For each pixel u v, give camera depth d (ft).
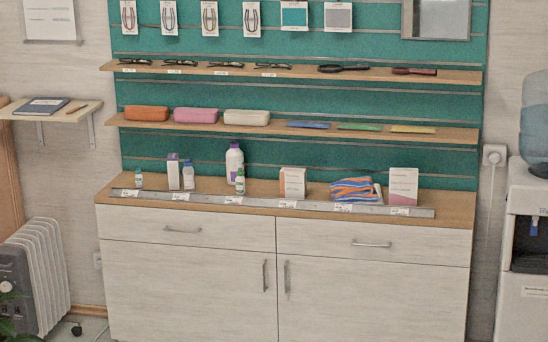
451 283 10.913
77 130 12.402
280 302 11.558
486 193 11.456
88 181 12.692
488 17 10.567
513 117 10.983
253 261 11.401
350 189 11.153
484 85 10.906
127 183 11.948
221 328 11.926
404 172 10.862
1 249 11.524
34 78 12.227
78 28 11.786
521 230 10.665
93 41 11.814
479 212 11.581
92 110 11.822
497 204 11.482
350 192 11.125
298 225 11.055
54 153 12.633
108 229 11.693
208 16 11.053
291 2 10.754
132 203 11.446
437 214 10.765
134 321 12.200
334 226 10.953
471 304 12.138
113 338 12.401
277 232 11.158
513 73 10.767
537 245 10.696
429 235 10.722
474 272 11.937
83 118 12.307
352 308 11.360
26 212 13.144
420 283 11.006
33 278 11.857
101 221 11.667
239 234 11.289
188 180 11.544
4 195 12.541
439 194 11.358
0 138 12.322
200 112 11.414
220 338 11.995
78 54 11.937
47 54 12.038
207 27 11.099
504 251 10.429
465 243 10.661
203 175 12.171
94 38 11.793
